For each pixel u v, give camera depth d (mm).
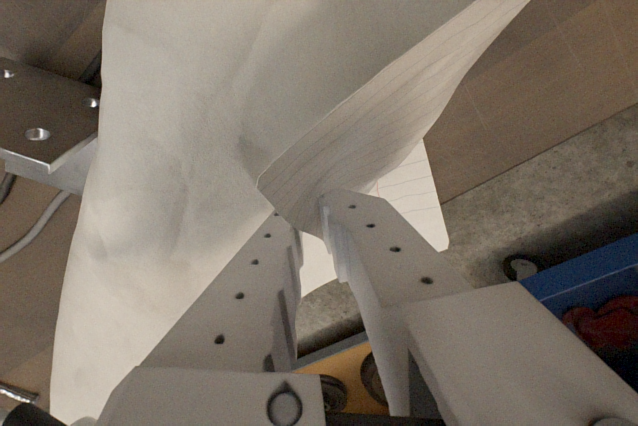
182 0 77
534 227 1014
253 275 73
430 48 56
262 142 107
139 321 103
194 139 90
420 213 129
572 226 998
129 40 79
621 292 900
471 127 118
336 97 114
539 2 102
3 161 149
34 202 156
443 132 120
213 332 61
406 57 52
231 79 90
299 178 66
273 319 63
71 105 105
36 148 83
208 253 107
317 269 137
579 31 103
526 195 979
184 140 89
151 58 80
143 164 85
